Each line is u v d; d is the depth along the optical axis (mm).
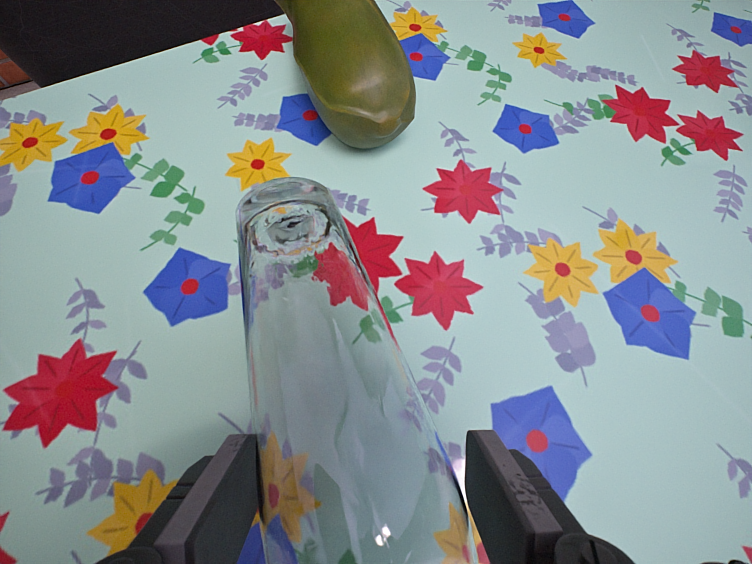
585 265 200
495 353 178
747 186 228
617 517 152
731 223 216
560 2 297
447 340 179
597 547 57
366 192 212
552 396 171
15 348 168
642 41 281
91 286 182
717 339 186
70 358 167
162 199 204
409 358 175
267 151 221
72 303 178
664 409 171
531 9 291
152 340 172
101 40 441
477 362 175
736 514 155
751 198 224
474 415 166
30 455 151
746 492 158
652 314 190
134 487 148
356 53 174
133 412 159
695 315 191
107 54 457
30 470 149
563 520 71
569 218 212
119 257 189
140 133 222
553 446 162
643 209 217
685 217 216
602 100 253
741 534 152
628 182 224
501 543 75
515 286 192
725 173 231
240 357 171
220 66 248
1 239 189
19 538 140
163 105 232
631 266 201
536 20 285
